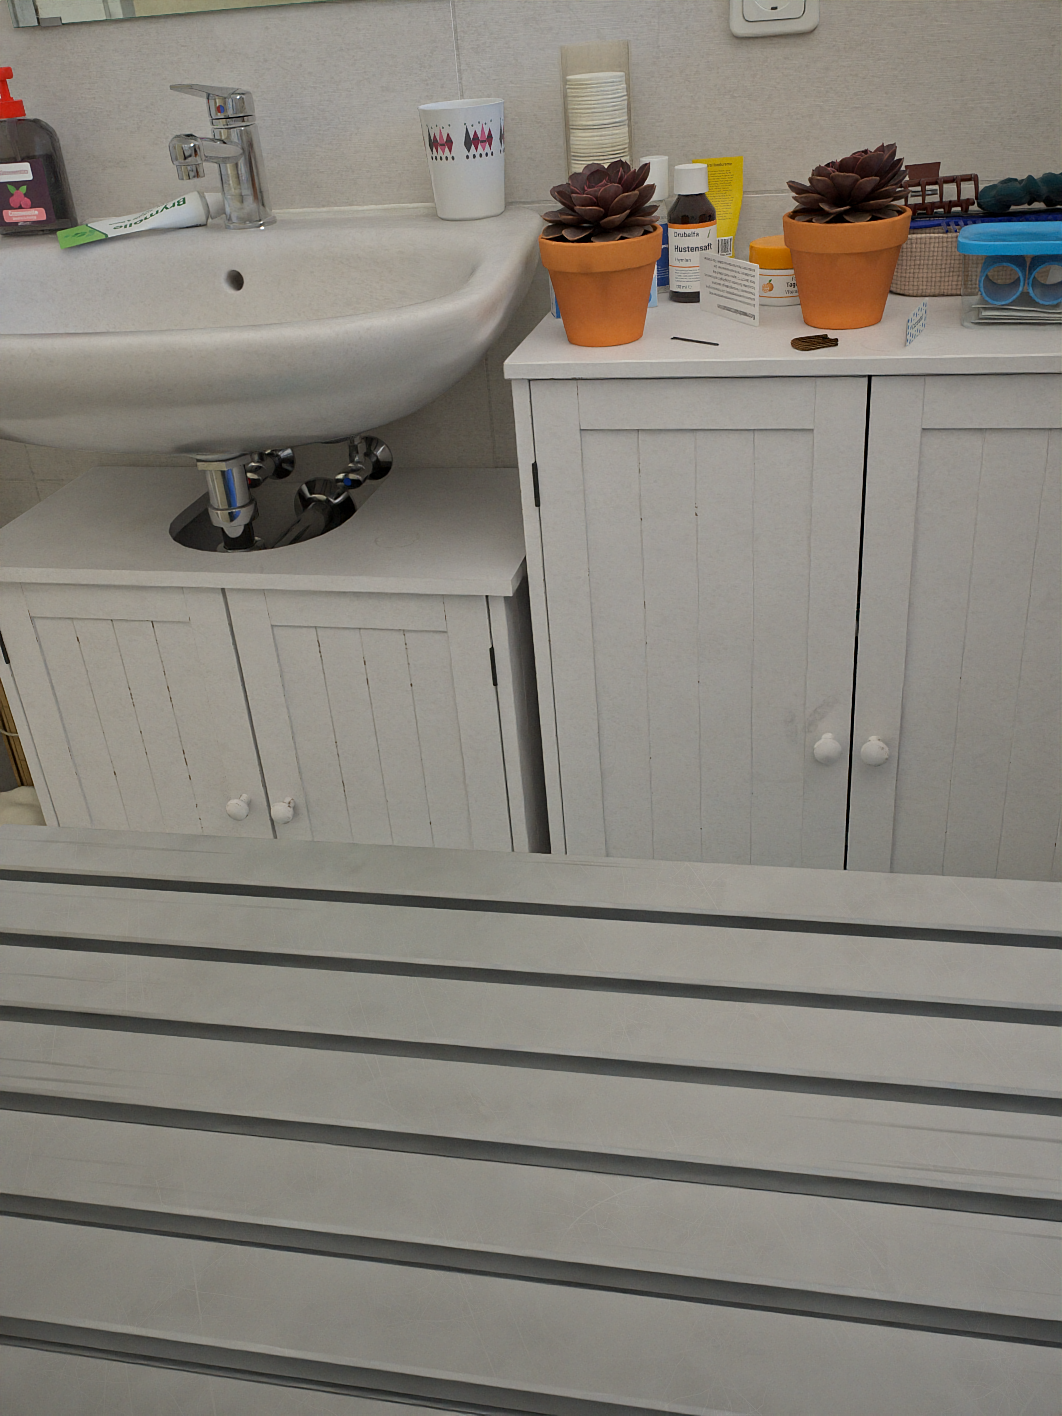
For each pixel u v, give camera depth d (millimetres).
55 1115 450
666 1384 348
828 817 1257
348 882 554
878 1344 353
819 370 1043
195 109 1363
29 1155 435
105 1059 472
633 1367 353
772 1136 418
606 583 1193
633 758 1281
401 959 509
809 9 1183
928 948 490
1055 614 1111
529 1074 450
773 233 1293
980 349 1023
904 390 1043
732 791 1273
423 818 1386
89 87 1377
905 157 1233
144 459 1585
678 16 1218
